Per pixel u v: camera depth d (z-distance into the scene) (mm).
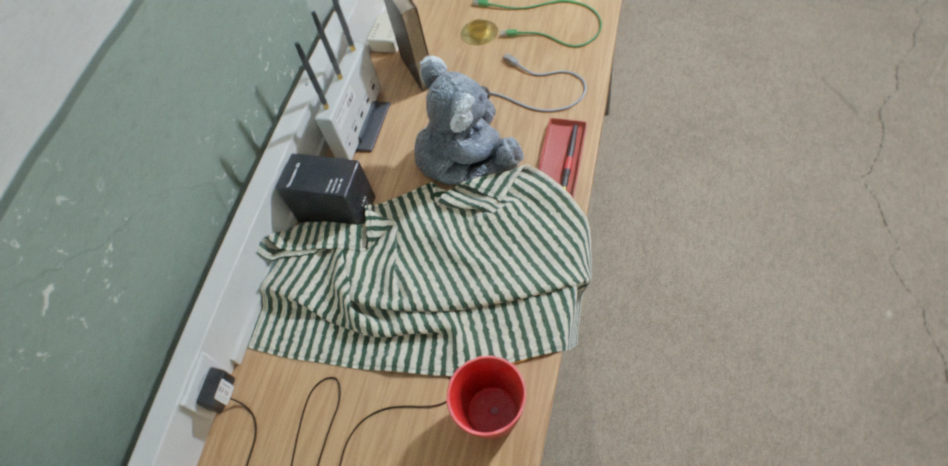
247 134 1125
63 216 751
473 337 973
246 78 1093
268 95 1170
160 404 877
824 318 1641
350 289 1021
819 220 1784
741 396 1581
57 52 701
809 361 1593
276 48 1169
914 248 1692
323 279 1049
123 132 831
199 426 934
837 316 1637
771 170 1890
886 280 1661
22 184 685
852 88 1996
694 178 1918
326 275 1051
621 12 2315
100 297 833
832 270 1703
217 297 951
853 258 1709
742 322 1676
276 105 1203
